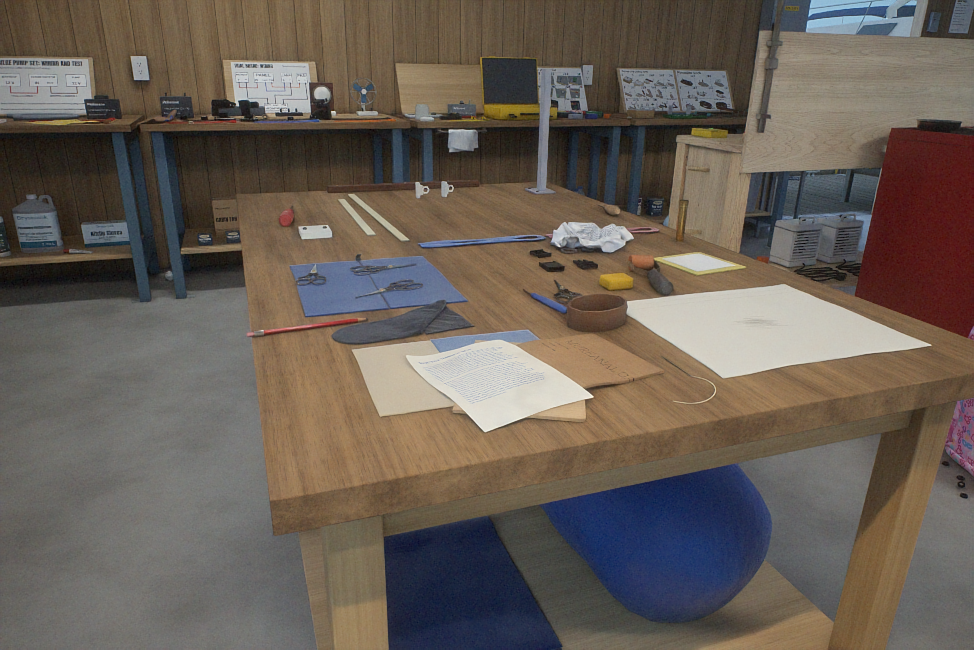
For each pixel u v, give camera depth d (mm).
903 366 916
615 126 4100
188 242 3726
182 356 2887
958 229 2441
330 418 754
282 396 802
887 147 2670
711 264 1365
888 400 860
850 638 1152
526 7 4302
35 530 1808
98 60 3631
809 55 2540
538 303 1133
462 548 1428
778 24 2427
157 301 3537
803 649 1202
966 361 936
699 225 2923
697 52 4813
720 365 903
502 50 4342
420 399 797
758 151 2608
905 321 1083
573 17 4426
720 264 1365
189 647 1457
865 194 7045
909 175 2596
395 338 973
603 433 734
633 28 4591
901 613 1586
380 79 4149
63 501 1929
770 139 2608
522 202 1972
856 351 957
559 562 1402
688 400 811
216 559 1716
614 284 1198
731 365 905
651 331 1021
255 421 2377
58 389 2579
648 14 4594
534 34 4377
